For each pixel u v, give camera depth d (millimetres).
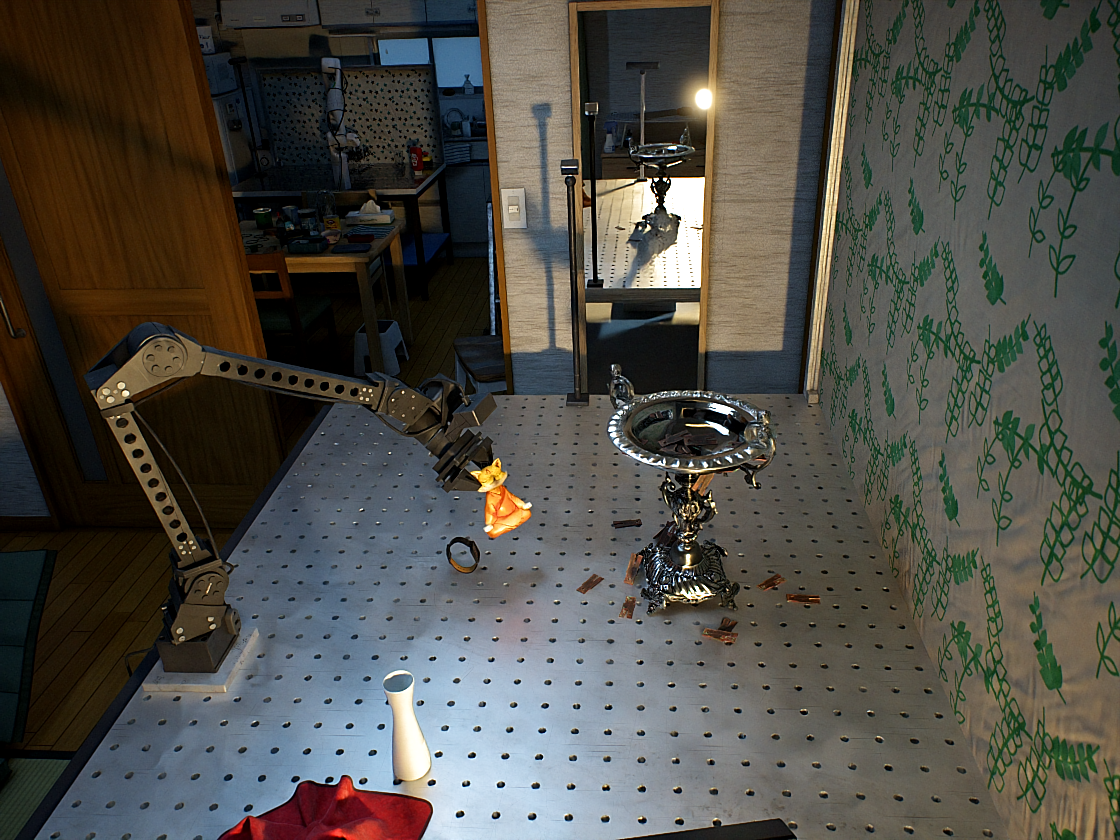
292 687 1418
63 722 2440
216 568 1396
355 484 1982
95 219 2747
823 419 2178
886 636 1472
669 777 1232
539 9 2348
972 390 1241
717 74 2388
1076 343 953
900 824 1153
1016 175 1100
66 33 2496
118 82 2547
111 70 2533
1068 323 970
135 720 1372
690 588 1538
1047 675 1023
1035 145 1049
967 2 1261
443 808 1201
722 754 1264
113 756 1306
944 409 1351
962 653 1283
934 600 1400
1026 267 1072
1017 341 1097
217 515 3242
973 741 1245
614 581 1631
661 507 1849
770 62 2364
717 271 2643
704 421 1551
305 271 4080
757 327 2716
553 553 1717
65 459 3178
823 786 1210
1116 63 876
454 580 1652
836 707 1336
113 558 3133
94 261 2813
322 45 6199
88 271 2831
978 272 1219
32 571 2350
